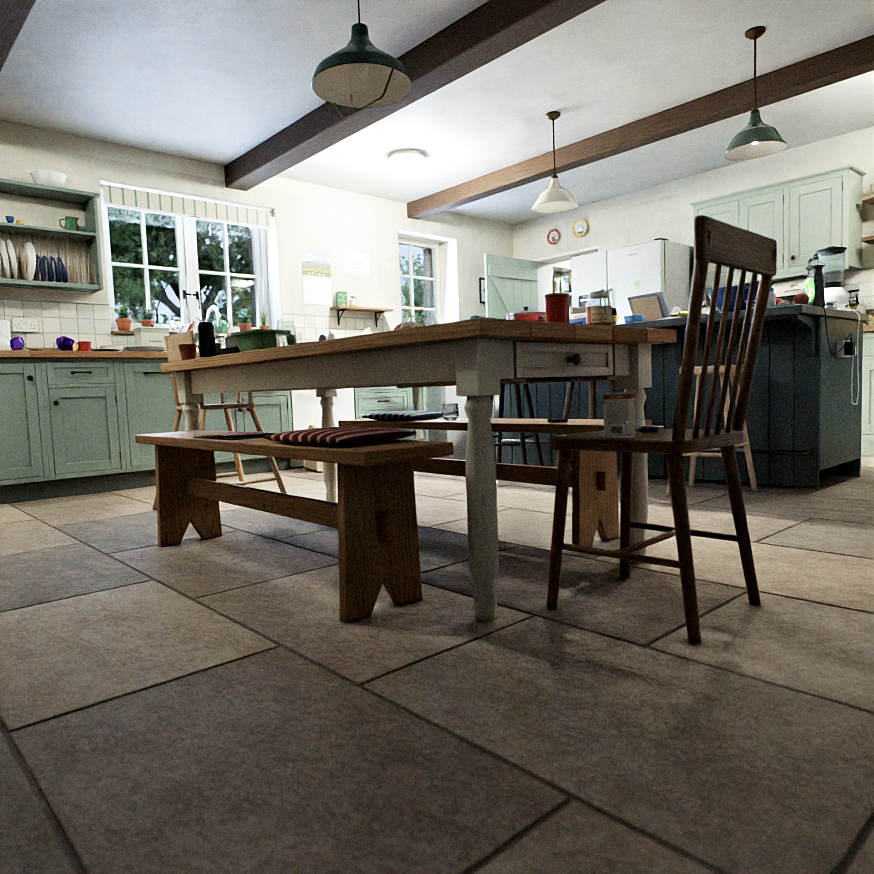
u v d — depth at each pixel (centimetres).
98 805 98.2
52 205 458.3
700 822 89.4
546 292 768.1
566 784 99.0
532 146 522.7
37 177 436.8
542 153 539.4
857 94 447.9
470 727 116.7
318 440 175.3
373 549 176.5
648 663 140.4
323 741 113.9
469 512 168.1
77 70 376.1
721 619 164.5
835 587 185.9
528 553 236.4
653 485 379.5
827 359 339.0
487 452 165.5
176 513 271.7
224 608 187.4
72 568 239.3
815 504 305.9
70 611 189.9
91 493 432.6
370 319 642.4
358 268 631.5
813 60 391.9
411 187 616.6
